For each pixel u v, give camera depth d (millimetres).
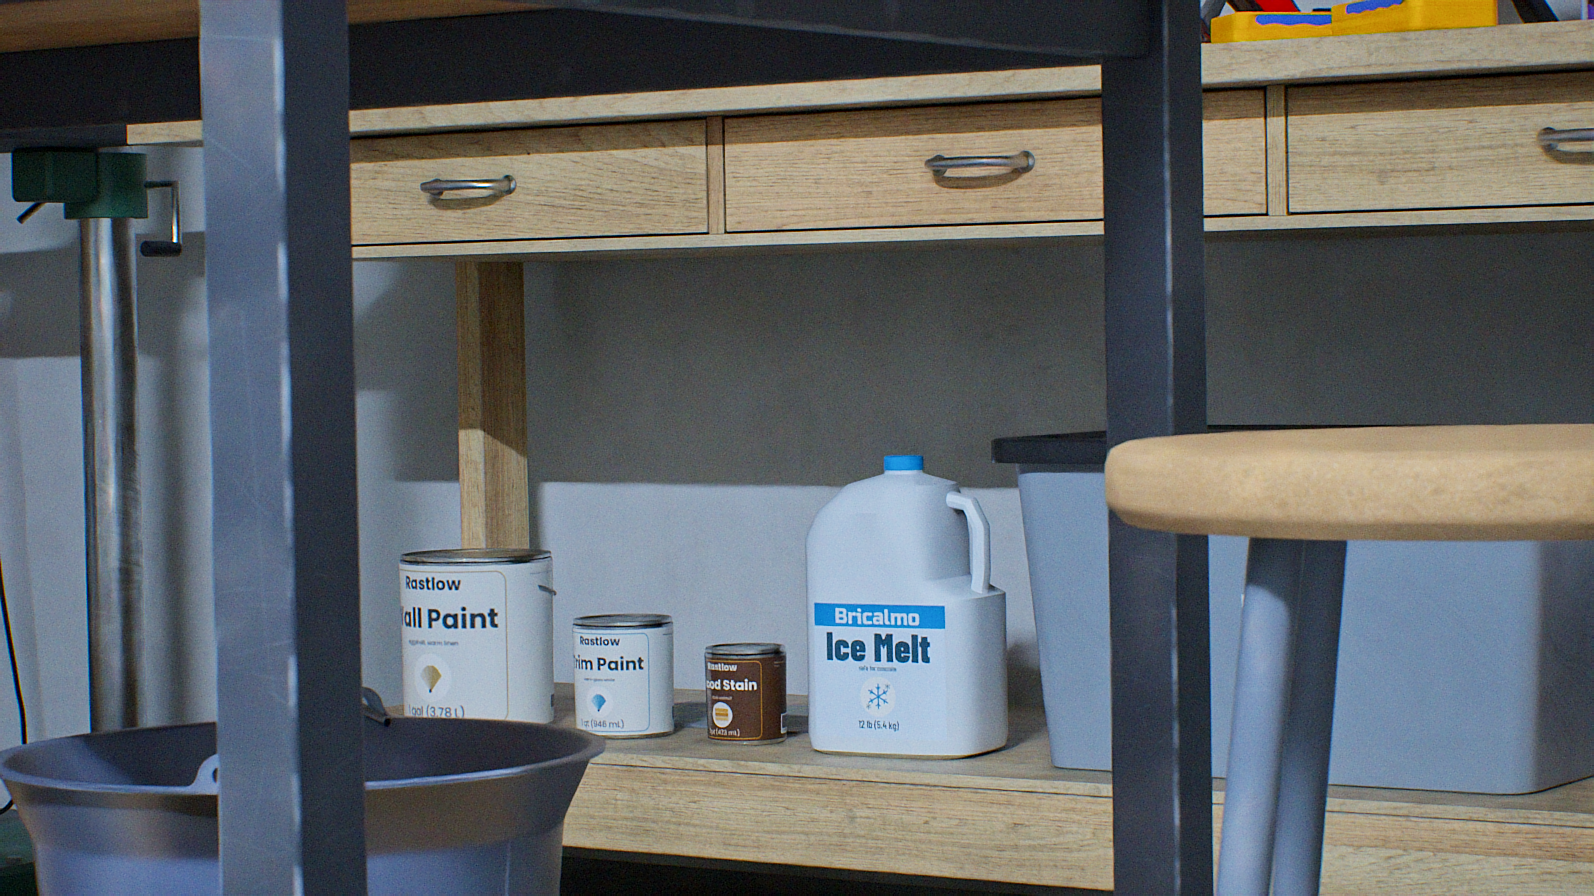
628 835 3798
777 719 3859
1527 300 3859
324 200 1360
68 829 1791
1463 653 3345
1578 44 3115
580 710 3948
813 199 3639
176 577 4952
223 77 1355
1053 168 3485
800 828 3678
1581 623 3405
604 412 4540
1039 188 3495
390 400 4730
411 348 4707
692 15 1576
